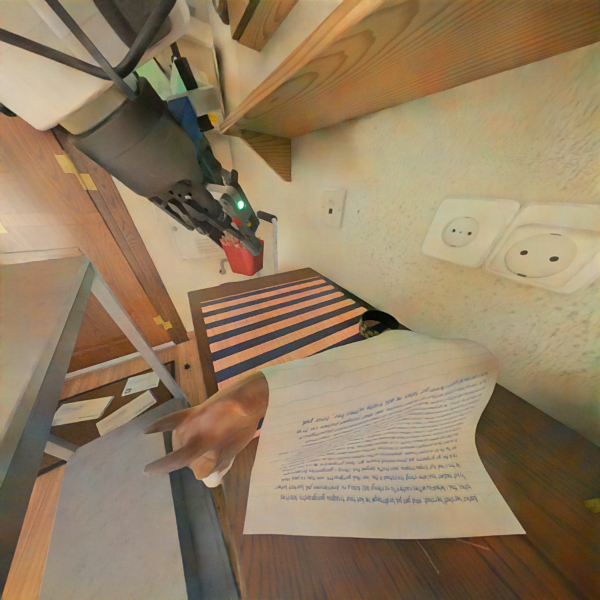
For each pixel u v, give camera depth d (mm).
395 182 295
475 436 187
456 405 137
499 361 248
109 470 544
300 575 115
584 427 202
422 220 278
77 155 675
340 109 285
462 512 141
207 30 639
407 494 147
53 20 83
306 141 439
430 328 315
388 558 122
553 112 164
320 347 277
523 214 187
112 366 1112
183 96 161
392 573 117
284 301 382
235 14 407
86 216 761
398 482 150
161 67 234
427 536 130
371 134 305
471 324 263
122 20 92
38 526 598
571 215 165
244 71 584
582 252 136
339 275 479
